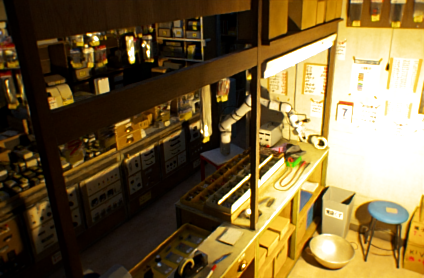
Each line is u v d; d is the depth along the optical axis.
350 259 2.855
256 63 1.821
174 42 4.632
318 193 3.279
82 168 3.103
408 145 2.910
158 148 3.835
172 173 4.125
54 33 0.926
